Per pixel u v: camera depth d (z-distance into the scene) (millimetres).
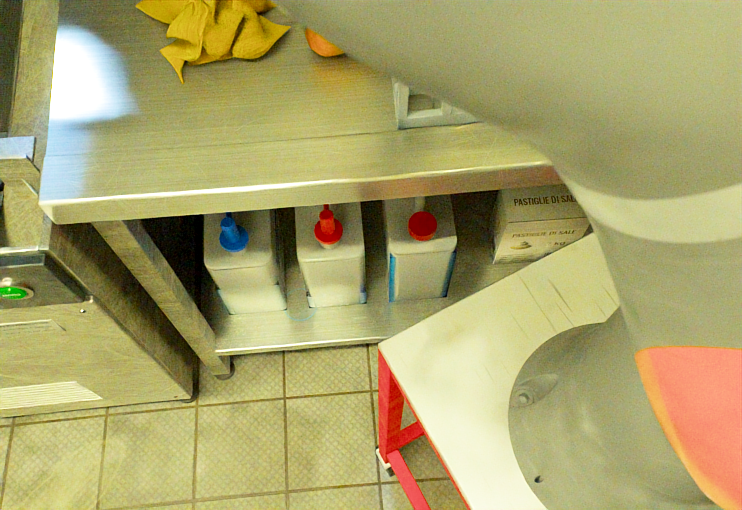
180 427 1633
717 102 241
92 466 1607
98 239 1045
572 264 871
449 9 203
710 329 341
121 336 1140
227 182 851
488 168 847
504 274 1539
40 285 933
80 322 1072
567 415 676
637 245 326
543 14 210
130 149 891
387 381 909
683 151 256
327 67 932
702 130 248
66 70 943
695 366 361
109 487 1588
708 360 353
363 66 931
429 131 870
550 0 208
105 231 979
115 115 912
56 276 914
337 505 1552
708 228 292
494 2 203
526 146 856
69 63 947
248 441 1614
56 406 1481
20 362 1214
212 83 928
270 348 1497
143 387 1413
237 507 1559
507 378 817
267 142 873
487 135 864
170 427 1634
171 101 919
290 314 1520
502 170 850
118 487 1587
